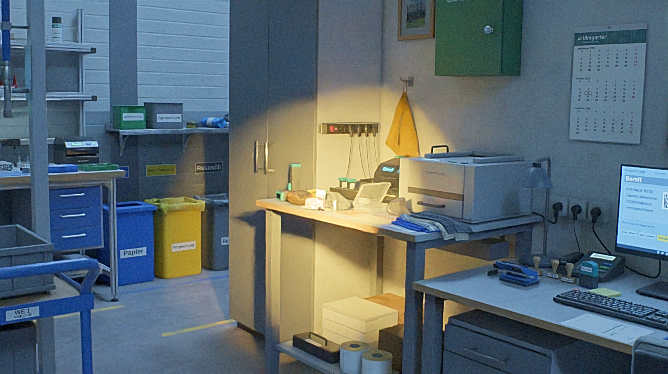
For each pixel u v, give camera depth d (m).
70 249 4.360
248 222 3.859
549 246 2.878
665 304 2.152
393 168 3.068
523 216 2.833
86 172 4.333
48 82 4.828
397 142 3.359
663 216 2.276
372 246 3.603
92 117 5.057
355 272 3.621
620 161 2.610
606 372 2.309
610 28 2.598
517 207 2.790
